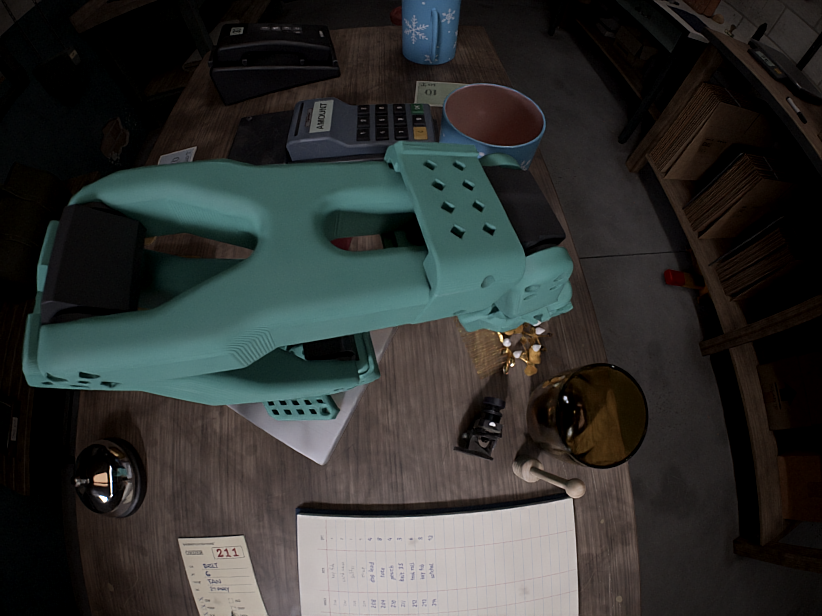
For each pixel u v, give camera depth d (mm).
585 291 332
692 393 1145
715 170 1372
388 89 464
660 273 1386
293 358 132
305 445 248
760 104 1051
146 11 1069
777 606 626
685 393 1146
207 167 80
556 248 98
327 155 361
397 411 277
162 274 98
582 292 331
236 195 79
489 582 205
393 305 81
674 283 1301
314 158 363
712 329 1269
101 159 1328
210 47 1368
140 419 255
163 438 251
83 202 64
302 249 77
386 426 272
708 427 1079
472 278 82
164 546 205
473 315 174
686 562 838
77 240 58
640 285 1355
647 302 1320
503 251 86
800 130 639
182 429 257
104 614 152
